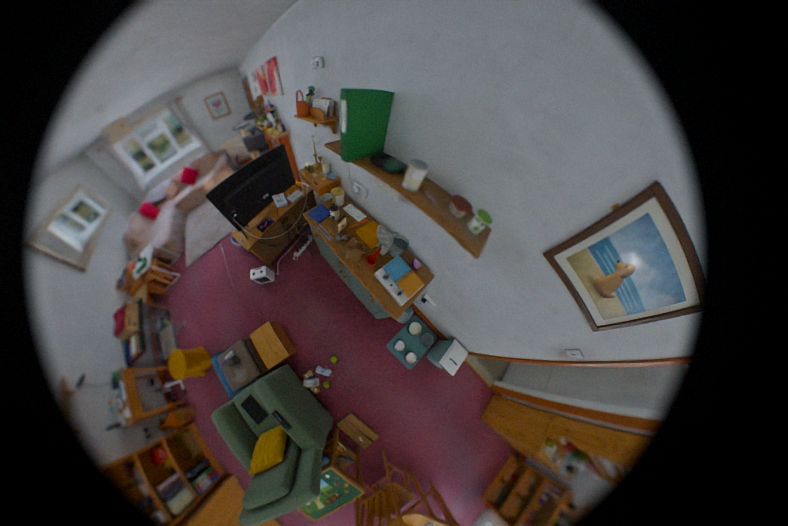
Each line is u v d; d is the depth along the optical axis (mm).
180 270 1488
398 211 931
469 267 717
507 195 381
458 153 437
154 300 1143
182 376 639
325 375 1242
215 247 1774
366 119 475
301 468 369
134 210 1119
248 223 1403
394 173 585
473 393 1159
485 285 678
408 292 835
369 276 938
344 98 364
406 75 341
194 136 1556
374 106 440
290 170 1485
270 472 301
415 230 913
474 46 145
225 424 480
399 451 836
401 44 250
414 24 170
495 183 395
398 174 596
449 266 845
